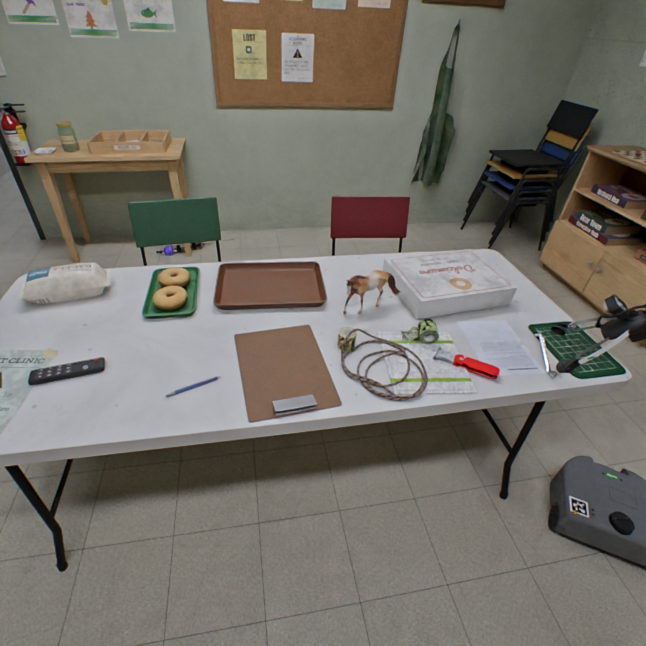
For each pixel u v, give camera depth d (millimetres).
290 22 2475
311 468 1608
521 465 1653
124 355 1047
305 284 1354
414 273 1302
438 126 2962
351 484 1559
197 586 1255
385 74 2757
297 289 1327
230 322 1177
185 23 2395
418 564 1334
